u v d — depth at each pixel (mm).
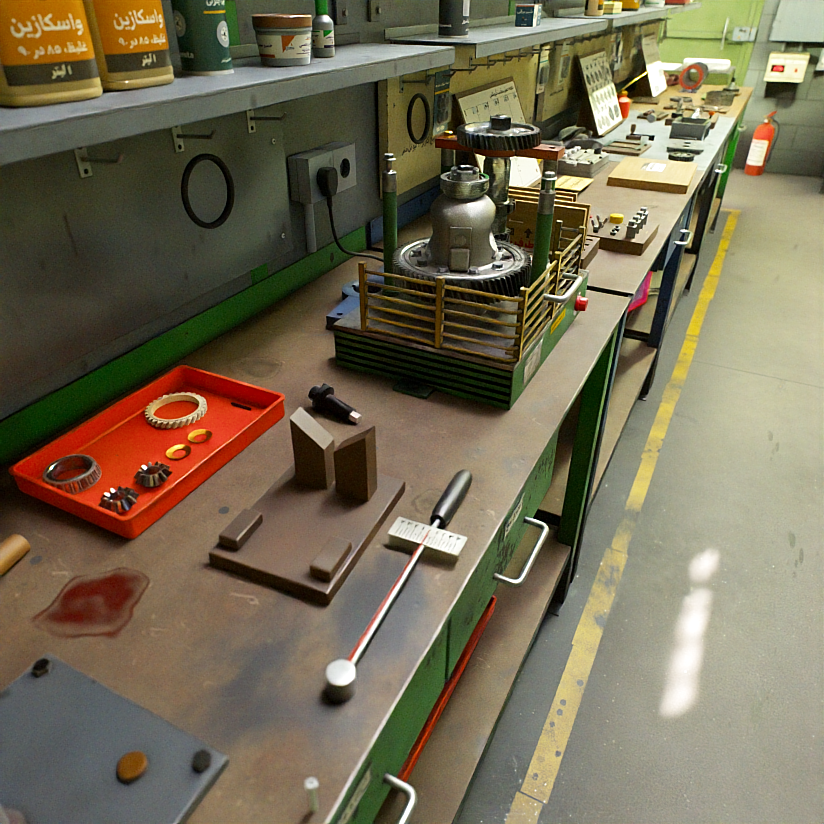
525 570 918
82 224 877
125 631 659
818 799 1377
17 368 846
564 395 1037
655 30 3991
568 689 1588
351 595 698
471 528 784
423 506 817
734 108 3388
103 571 726
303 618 673
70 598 693
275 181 1205
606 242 1588
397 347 1040
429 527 761
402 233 1700
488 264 1048
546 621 1758
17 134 561
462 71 1779
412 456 903
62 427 951
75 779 525
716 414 2600
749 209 4943
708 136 2774
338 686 583
